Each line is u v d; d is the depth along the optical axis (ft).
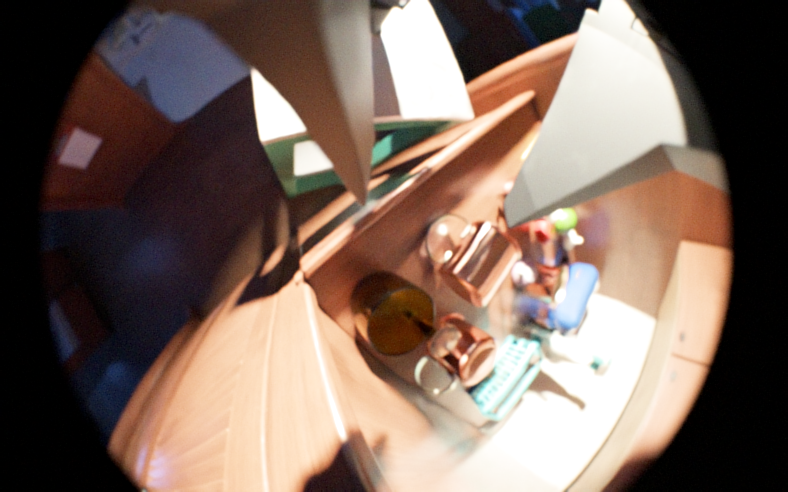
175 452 0.198
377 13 0.552
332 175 3.139
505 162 1.164
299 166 2.631
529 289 1.268
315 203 3.552
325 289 0.823
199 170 2.643
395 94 0.800
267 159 3.129
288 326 0.526
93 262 1.469
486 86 1.500
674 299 0.470
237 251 3.095
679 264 0.486
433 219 0.984
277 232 3.349
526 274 1.151
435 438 0.492
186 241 2.672
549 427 1.234
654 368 0.422
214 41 2.125
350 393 0.388
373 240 0.880
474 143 1.045
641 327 1.054
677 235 0.546
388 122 0.877
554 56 0.815
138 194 2.084
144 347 2.180
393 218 0.904
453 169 1.002
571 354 1.181
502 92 1.452
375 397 0.481
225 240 2.990
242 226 3.094
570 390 1.362
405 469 0.229
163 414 0.459
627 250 1.163
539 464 0.967
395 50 0.769
